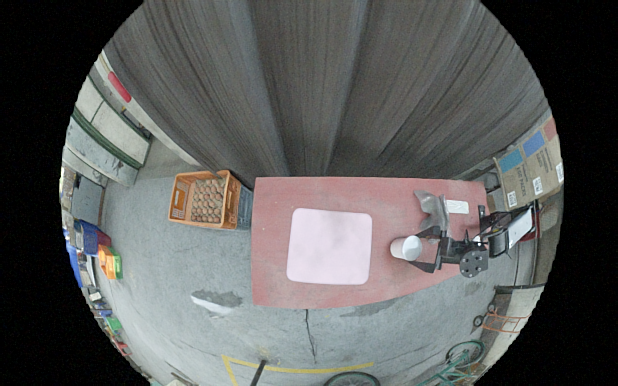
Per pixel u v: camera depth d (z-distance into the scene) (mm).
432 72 227
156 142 1489
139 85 195
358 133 605
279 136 620
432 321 872
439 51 164
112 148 740
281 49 284
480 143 479
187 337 760
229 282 1037
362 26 201
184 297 937
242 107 386
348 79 341
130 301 700
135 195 1234
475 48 114
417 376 548
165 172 1335
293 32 233
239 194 1008
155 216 1171
